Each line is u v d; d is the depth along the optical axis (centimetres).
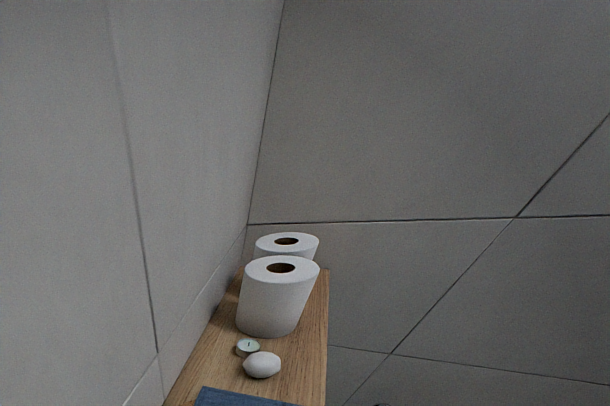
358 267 51.1
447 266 45.3
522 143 33.2
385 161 39.2
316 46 34.2
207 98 20.8
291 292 33.0
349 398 77.5
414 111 34.8
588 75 28.4
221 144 26.7
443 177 38.0
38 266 10.8
